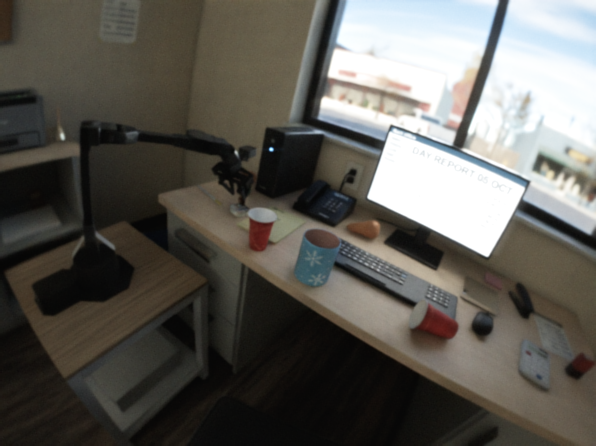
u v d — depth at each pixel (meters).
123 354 0.833
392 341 0.578
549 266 0.858
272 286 1.038
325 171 1.323
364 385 1.221
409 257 0.937
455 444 0.563
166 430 0.832
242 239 0.809
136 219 1.814
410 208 0.967
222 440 0.524
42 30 0.798
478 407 0.537
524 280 0.932
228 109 1.553
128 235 0.881
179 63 1.523
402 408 1.127
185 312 1.167
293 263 0.762
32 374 0.789
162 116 1.625
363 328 0.599
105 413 0.552
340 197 1.117
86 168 0.517
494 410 0.454
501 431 0.477
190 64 1.591
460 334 0.632
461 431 0.550
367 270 0.782
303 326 1.495
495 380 0.506
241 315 0.934
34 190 1.064
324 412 1.061
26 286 0.555
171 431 0.835
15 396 0.677
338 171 1.284
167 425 0.850
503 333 0.659
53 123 1.070
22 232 0.865
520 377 0.517
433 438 0.652
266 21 1.223
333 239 0.712
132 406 0.759
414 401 1.095
